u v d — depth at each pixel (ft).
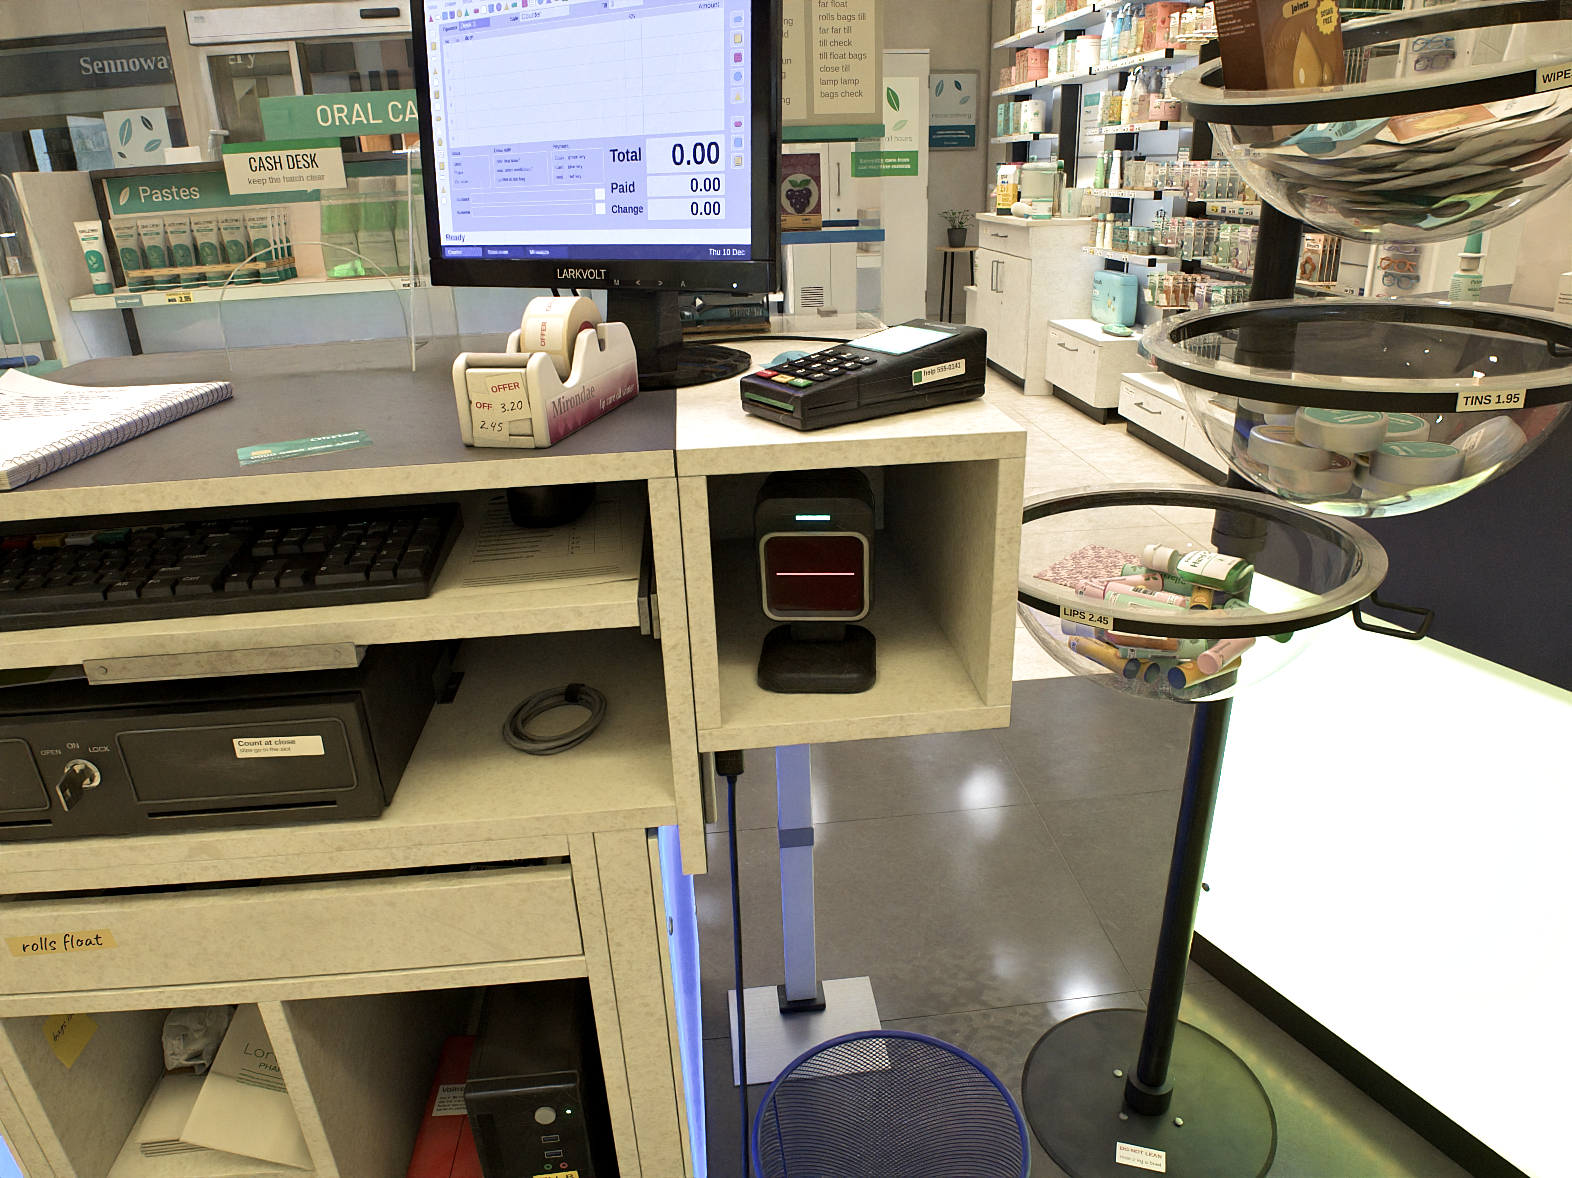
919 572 3.096
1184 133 13.830
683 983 3.195
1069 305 17.089
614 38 2.521
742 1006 3.081
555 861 2.608
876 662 2.676
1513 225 8.753
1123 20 14.761
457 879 2.507
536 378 2.087
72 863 2.337
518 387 2.104
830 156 21.857
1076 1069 4.484
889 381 2.281
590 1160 2.913
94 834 2.331
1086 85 17.840
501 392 2.117
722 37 2.386
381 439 2.284
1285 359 3.006
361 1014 3.122
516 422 2.139
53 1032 2.701
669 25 2.441
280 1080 3.076
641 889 2.535
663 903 2.563
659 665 3.144
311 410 2.613
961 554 2.577
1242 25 2.238
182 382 3.095
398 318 8.425
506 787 2.536
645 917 2.570
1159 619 2.359
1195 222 13.281
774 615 2.535
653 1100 2.822
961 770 6.832
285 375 3.125
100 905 2.423
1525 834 3.466
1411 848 3.882
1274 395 2.142
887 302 23.200
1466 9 2.454
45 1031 2.668
